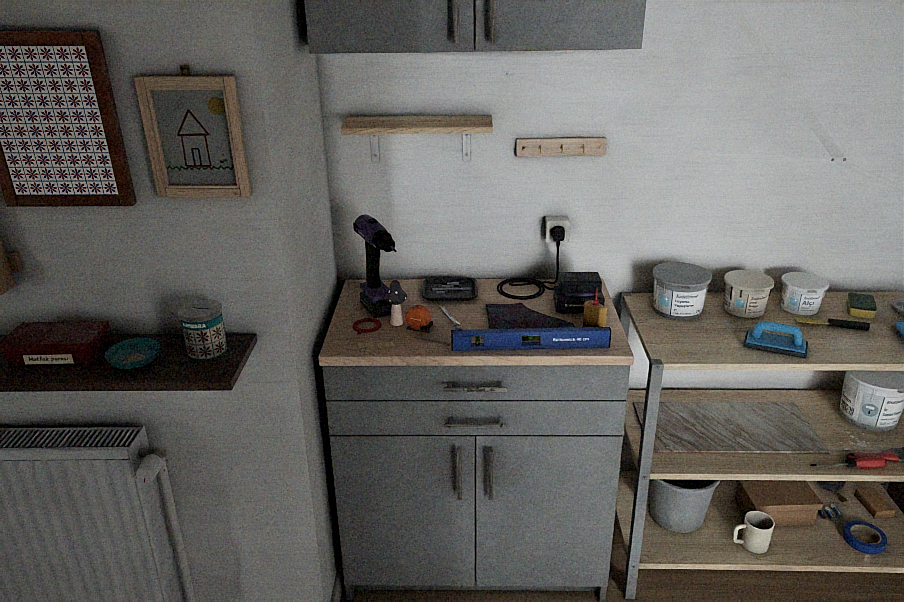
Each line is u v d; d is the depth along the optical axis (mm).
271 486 1905
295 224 1750
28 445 1729
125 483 1756
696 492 2209
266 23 1513
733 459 2113
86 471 1736
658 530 2327
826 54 1991
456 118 2041
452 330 1879
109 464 1726
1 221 1603
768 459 2111
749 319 2118
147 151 1529
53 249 1629
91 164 1523
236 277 1649
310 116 1925
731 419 2271
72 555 1855
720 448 2146
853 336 2022
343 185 2174
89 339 1579
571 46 1745
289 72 1703
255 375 1760
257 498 1923
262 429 1828
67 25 1426
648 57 2002
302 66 1837
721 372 2425
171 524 1849
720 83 2028
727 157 2116
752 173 2134
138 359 1588
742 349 1967
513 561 2170
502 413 1945
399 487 2060
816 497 2323
